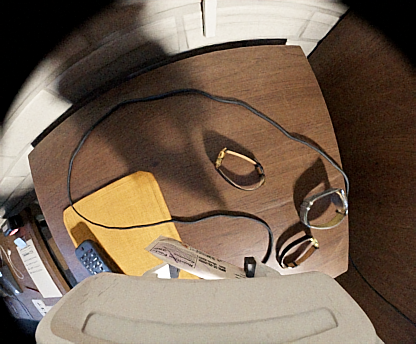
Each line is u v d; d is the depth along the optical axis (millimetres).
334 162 206
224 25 130
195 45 157
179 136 179
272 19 124
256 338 57
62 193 175
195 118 176
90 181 178
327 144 198
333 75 194
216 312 70
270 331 60
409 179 142
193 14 102
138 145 176
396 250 189
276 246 226
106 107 157
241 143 189
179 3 81
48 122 152
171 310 68
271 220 216
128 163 180
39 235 362
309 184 209
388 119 141
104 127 164
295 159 199
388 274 211
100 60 114
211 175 194
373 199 225
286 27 140
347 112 211
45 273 372
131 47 120
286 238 225
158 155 182
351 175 265
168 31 118
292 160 199
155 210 194
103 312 57
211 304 75
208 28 123
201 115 176
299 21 125
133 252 203
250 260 141
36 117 123
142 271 211
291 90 176
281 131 188
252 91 174
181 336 56
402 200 163
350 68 154
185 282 92
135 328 55
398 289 184
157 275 107
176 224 204
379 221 222
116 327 53
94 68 121
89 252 175
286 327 61
